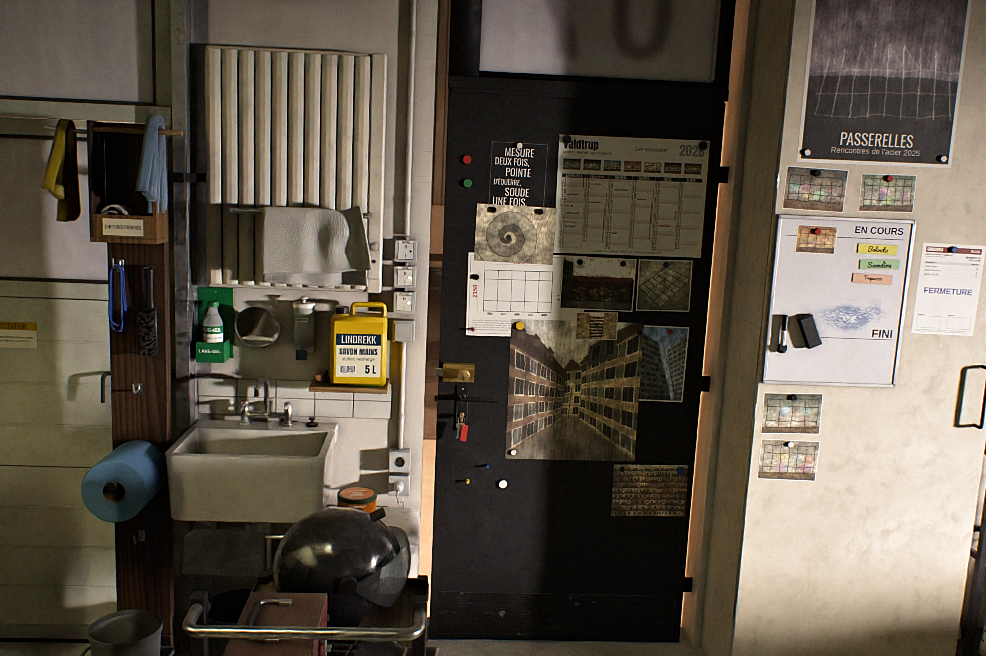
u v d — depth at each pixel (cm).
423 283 314.3
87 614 323.4
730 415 317.4
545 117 308.1
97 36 291.5
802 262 285.1
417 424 322.8
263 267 292.1
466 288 316.8
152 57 292.5
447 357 320.6
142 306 284.6
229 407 317.7
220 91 292.3
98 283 304.1
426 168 307.7
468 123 307.2
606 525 334.4
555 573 336.6
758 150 298.7
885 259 286.3
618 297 319.9
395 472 323.9
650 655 335.2
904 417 296.5
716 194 315.4
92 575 321.0
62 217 274.1
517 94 305.0
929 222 285.8
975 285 290.0
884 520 302.4
